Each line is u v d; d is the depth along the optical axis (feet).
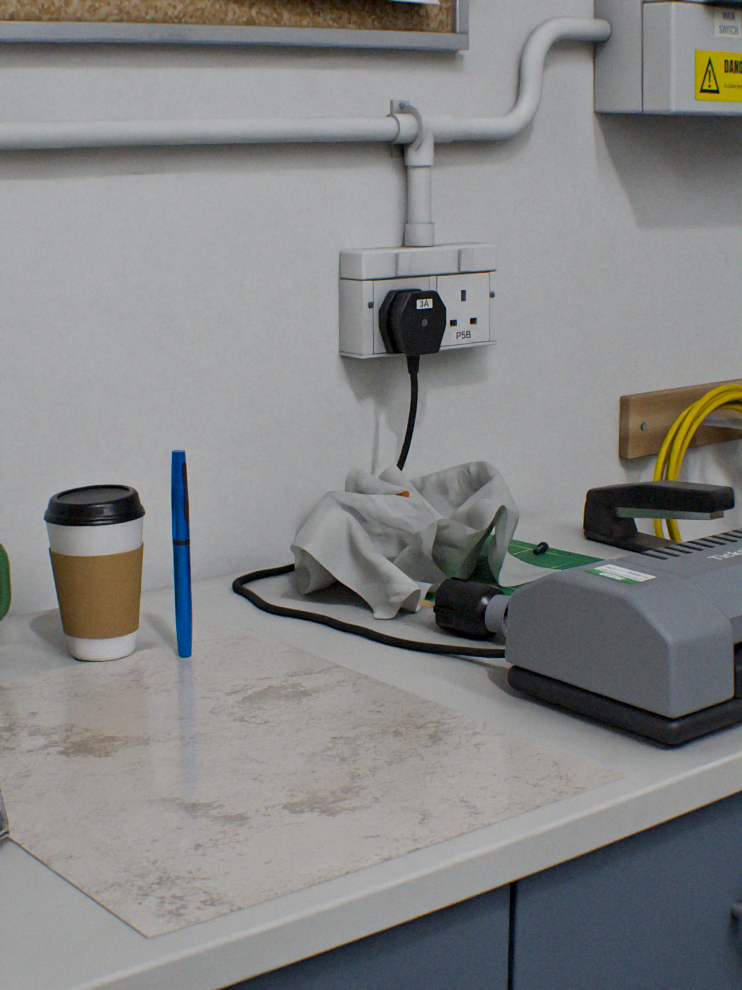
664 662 2.972
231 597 4.051
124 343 4.058
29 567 3.985
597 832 2.771
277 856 2.578
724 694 3.055
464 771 2.924
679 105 4.694
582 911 2.837
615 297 5.103
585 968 2.868
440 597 3.716
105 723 3.172
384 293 4.403
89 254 3.960
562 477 5.073
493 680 3.423
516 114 4.648
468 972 2.682
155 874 2.510
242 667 3.510
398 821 2.711
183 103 4.056
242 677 3.445
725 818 3.053
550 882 2.771
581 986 2.870
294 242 4.328
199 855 2.581
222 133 4.046
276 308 4.324
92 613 3.504
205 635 3.745
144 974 2.229
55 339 3.938
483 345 4.652
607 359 5.121
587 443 5.120
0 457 3.894
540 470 5.010
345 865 2.544
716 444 5.511
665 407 5.253
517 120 4.640
